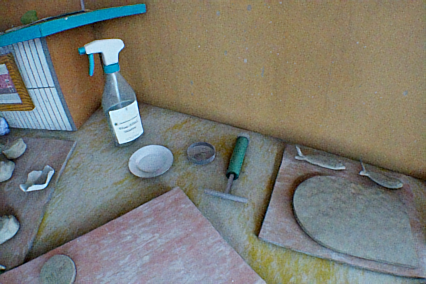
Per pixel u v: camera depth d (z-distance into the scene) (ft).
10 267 0.661
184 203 1.098
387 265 0.784
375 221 0.983
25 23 1.253
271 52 1.339
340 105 1.333
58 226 0.948
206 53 1.540
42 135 1.626
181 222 1.001
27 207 0.975
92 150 1.499
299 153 1.447
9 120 1.646
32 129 1.699
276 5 1.146
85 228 0.970
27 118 1.620
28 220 0.907
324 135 1.515
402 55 0.966
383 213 1.021
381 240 0.882
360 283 0.759
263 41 1.317
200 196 1.216
